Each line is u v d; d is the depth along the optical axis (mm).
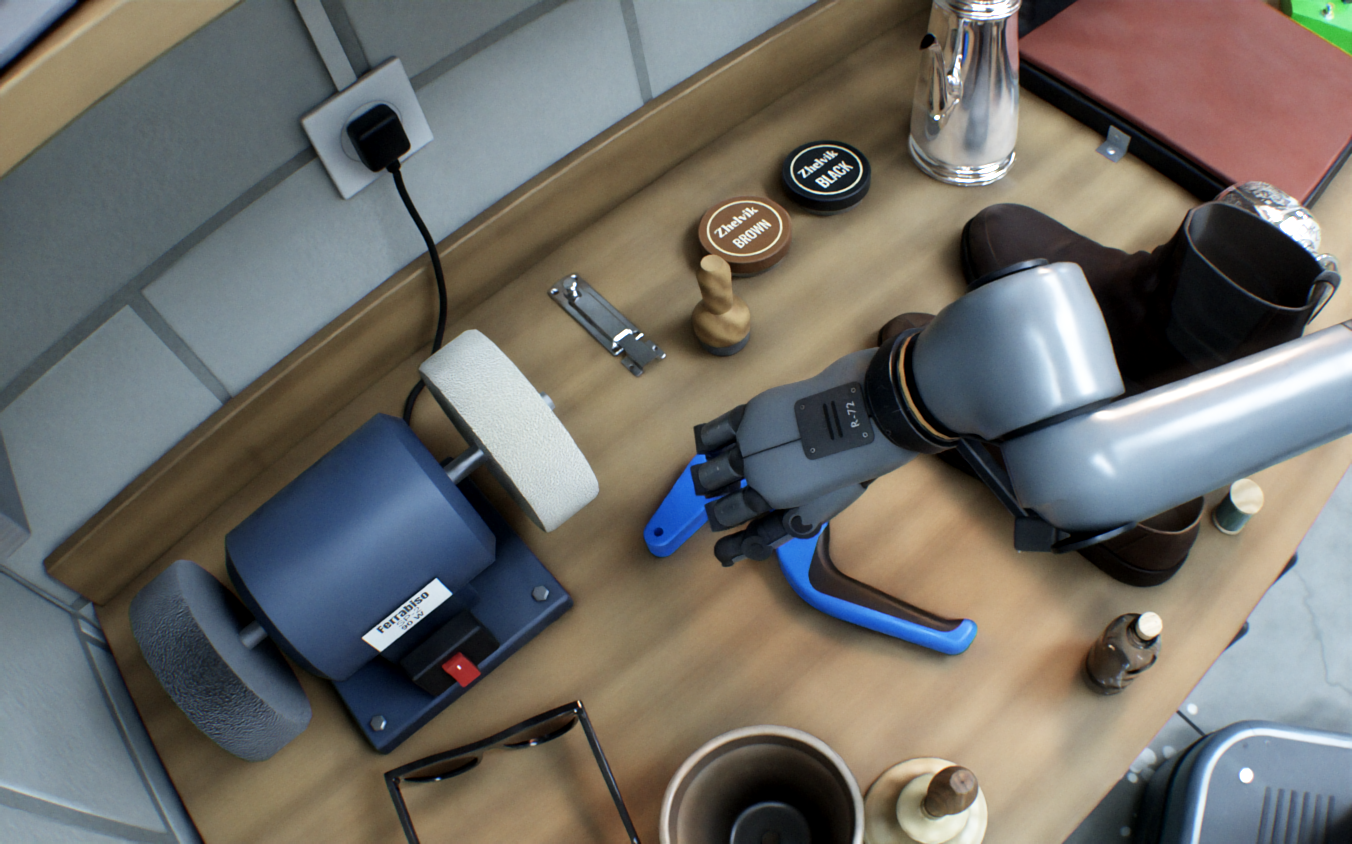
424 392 783
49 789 488
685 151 873
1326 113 775
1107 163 821
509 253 806
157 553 726
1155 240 768
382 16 590
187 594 518
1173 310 582
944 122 766
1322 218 759
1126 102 805
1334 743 1076
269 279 669
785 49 867
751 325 773
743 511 538
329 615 526
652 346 773
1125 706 573
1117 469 382
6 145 216
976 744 578
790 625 640
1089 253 683
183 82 519
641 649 644
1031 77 864
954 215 808
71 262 537
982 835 542
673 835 492
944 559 648
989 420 416
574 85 754
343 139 624
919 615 608
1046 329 391
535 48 700
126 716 677
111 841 515
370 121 612
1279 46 833
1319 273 515
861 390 491
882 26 942
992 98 741
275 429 743
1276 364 385
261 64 552
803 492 512
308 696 653
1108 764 555
